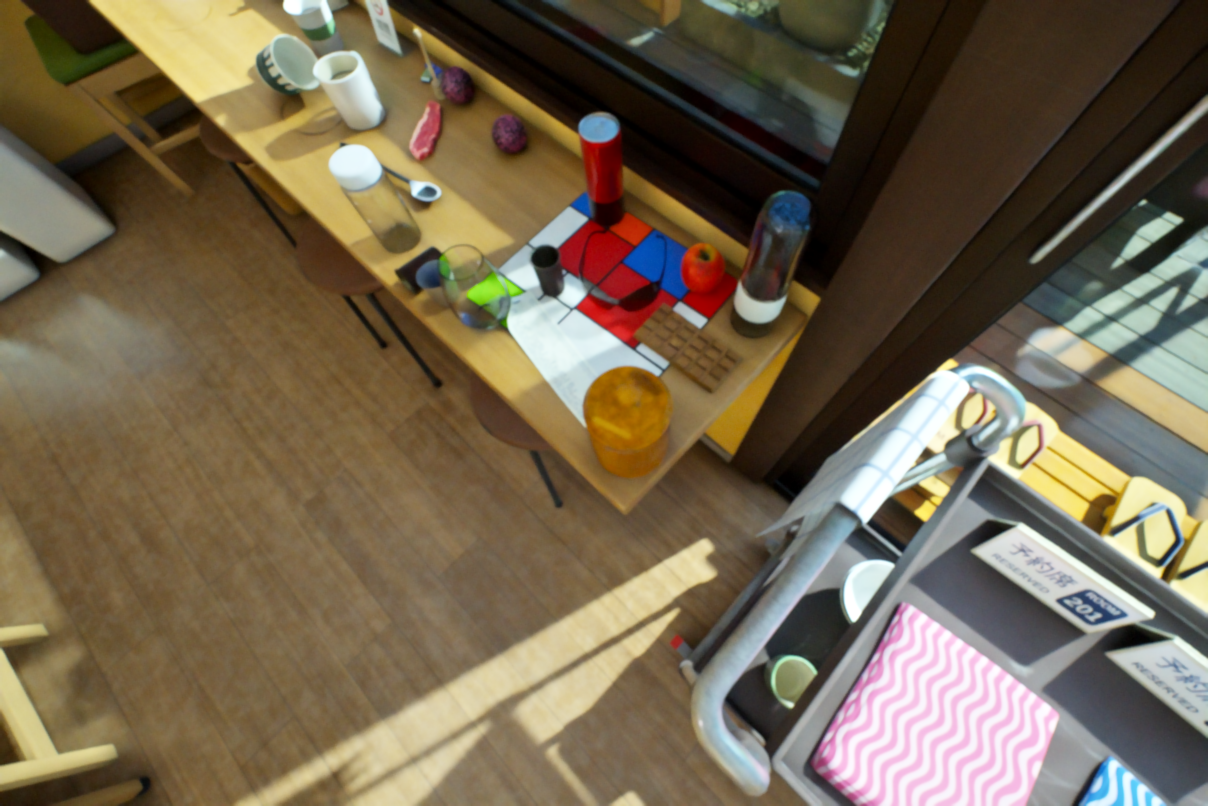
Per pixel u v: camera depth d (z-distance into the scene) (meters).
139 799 1.110
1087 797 0.400
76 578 1.302
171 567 1.308
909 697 0.430
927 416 0.413
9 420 1.489
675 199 0.730
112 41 1.462
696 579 1.263
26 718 1.070
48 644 1.241
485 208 0.789
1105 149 0.392
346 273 1.098
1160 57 0.311
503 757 1.124
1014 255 0.500
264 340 1.577
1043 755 0.411
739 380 0.659
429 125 0.853
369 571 1.291
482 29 0.825
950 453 0.527
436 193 0.792
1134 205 0.416
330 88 0.794
